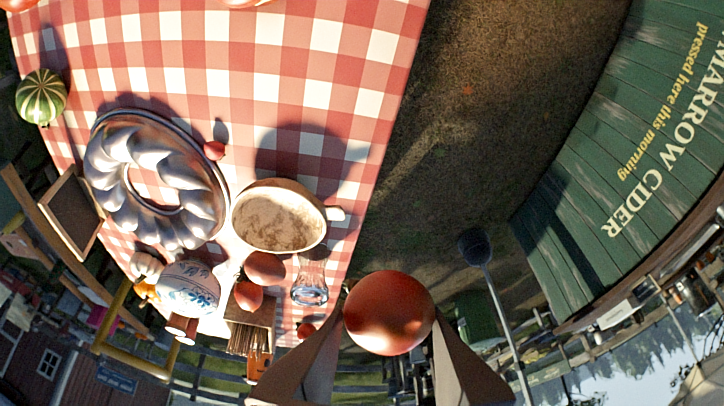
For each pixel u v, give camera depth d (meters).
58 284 2.957
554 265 1.218
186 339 0.599
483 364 0.090
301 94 0.243
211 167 0.288
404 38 0.210
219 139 0.271
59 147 0.252
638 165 0.765
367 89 0.242
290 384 0.087
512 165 1.403
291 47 0.213
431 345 2.737
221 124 0.259
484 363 0.090
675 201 0.566
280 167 0.300
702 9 0.309
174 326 0.543
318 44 0.212
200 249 0.410
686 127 0.512
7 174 0.695
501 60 1.001
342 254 0.417
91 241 0.308
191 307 0.367
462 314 2.348
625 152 0.839
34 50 0.153
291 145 0.281
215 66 0.217
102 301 1.708
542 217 1.385
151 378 3.099
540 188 1.434
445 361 0.106
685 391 0.688
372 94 0.246
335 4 0.189
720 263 1.092
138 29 0.179
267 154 0.288
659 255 0.588
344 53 0.219
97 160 0.229
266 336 0.627
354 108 0.255
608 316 0.964
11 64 0.669
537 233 1.406
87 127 0.240
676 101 0.548
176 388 3.149
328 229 0.375
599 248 0.938
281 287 0.493
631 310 0.829
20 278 2.616
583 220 1.070
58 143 0.247
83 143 0.254
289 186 0.261
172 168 0.248
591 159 1.052
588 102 1.068
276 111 0.254
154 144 0.233
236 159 0.290
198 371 3.537
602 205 0.959
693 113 0.472
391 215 1.641
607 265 0.871
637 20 0.667
